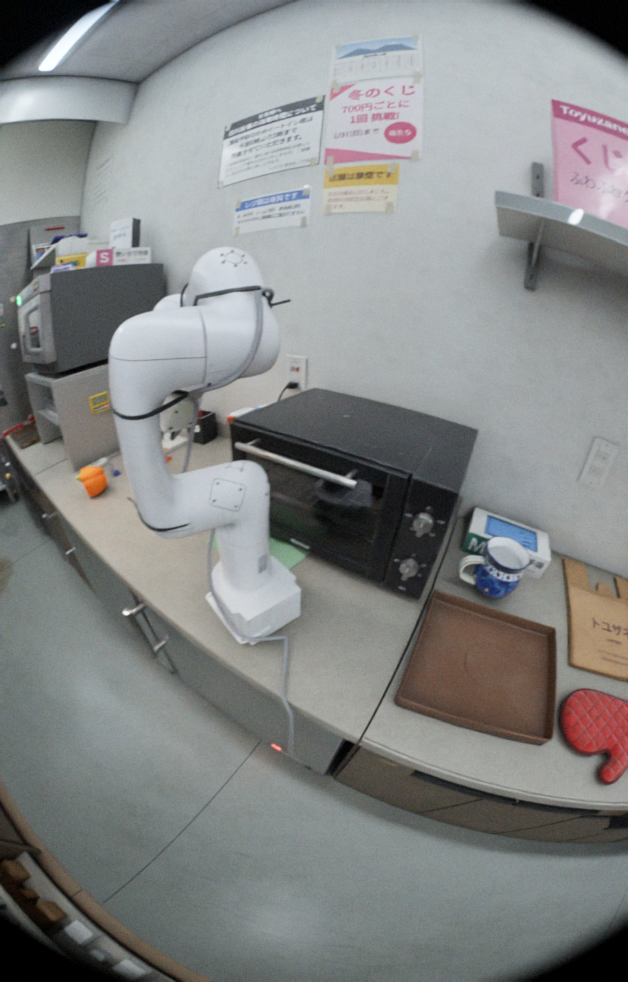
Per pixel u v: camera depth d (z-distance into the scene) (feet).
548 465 2.151
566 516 2.216
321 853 1.899
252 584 1.586
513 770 0.981
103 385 2.934
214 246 2.687
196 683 2.829
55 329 2.222
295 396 2.509
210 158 2.120
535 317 1.738
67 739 2.412
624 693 1.172
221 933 0.815
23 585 4.233
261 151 1.910
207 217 2.537
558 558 2.296
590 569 2.168
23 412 4.254
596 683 1.294
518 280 1.673
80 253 2.668
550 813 1.070
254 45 0.971
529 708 1.253
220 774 2.610
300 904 1.312
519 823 1.342
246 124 1.757
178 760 2.653
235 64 1.216
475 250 1.718
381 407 2.423
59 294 2.085
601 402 1.720
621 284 1.247
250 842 1.947
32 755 1.994
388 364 2.490
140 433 0.885
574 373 1.756
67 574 4.708
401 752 1.143
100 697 3.073
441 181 1.530
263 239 2.428
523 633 1.684
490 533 2.254
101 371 2.848
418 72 0.914
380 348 2.458
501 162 1.223
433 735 1.206
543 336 1.770
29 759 1.925
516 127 0.961
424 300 2.097
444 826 2.092
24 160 1.636
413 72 0.929
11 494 5.989
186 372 0.866
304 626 1.748
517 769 0.981
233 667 1.504
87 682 3.193
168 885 1.245
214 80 1.418
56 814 1.481
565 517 2.225
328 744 1.763
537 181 1.155
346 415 2.199
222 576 1.678
